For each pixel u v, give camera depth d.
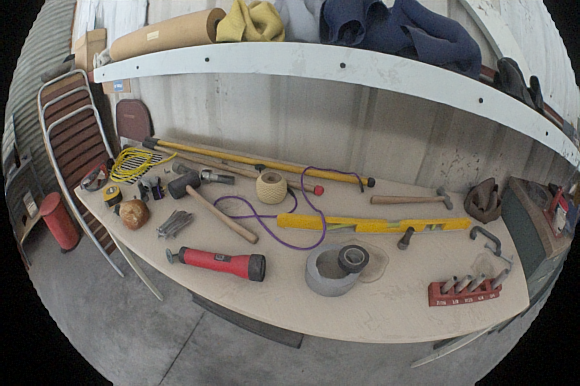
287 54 0.402
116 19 0.818
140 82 0.969
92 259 0.915
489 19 0.359
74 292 0.582
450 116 0.640
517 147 0.550
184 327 0.766
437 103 0.638
